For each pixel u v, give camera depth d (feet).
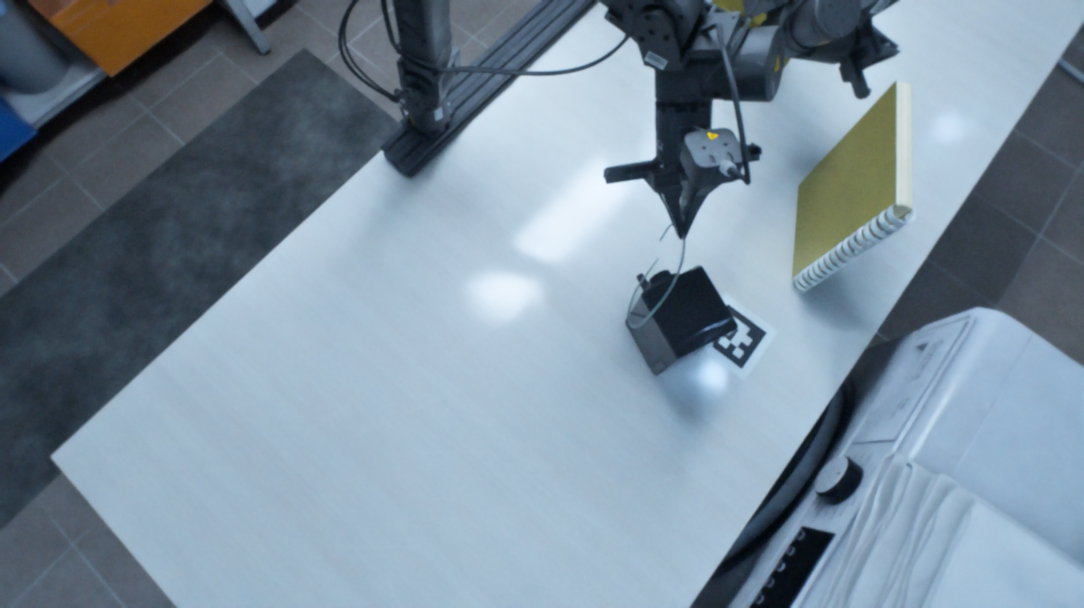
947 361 2.365
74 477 2.245
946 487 1.936
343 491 2.245
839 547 2.138
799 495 2.799
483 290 2.518
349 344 2.432
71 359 5.035
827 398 2.389
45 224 5.464
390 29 1.951
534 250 2.581
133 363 5.033
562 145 2.757
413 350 2.428
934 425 2.246
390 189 2.669
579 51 2.938
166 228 5.449
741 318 2.494
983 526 1.810
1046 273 5.458
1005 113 2.861
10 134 4.859
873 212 1.928
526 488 2.259
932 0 3.090
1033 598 1.749
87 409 4.898
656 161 1.805
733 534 2.216
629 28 1.499
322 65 6.078
